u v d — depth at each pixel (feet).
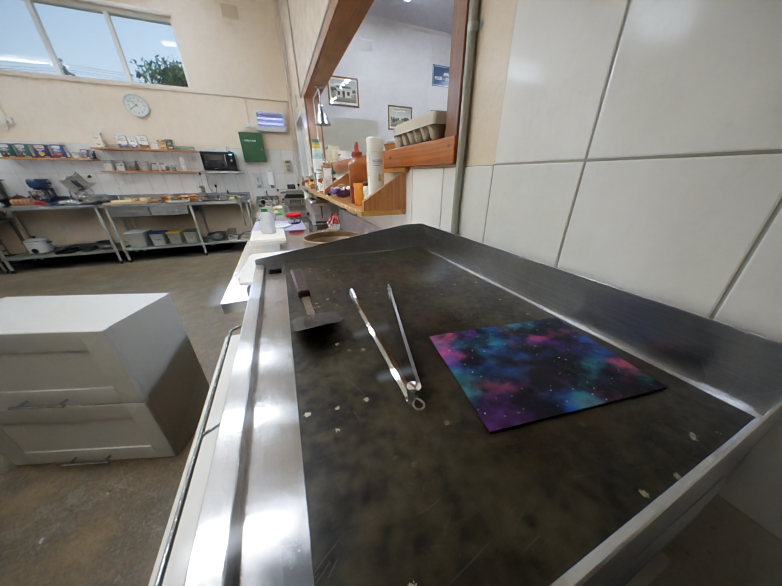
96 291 10.407
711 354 0.980
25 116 11.920
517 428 0.845
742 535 1.099
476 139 2.114
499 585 0.522
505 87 1.756
